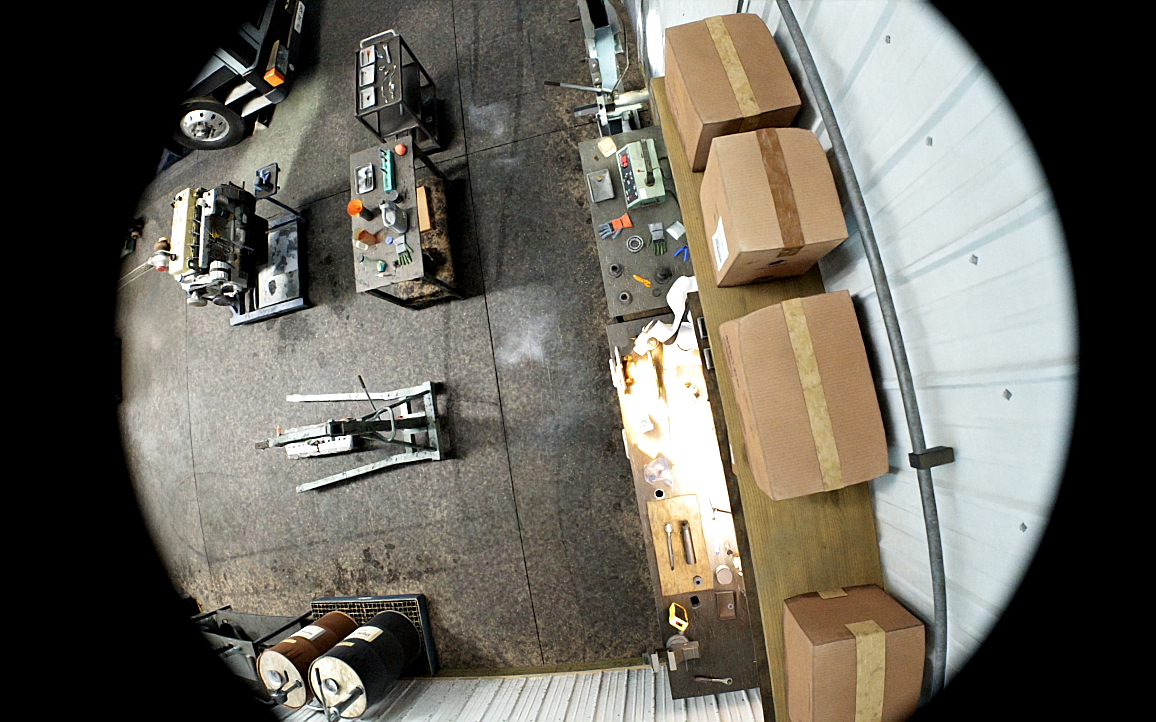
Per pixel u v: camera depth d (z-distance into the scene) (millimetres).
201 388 4459
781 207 928
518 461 3886
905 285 841
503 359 4012
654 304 3019
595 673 3439
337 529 4043
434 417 3816
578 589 3691
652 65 3422
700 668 2666
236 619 3841
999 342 604
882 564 1118
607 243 3113
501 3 4497
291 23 4199
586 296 3977
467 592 3811
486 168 4259
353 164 3487
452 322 4119
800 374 980
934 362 788
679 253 3037
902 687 811
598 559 3700
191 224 3163
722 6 1497
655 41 3042
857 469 941
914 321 833
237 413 4347
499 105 4328
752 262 1003
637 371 2942
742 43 1050
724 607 2692
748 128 1077
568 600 3691
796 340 989
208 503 4289
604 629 3622
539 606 3716
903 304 861
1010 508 587
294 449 3980
